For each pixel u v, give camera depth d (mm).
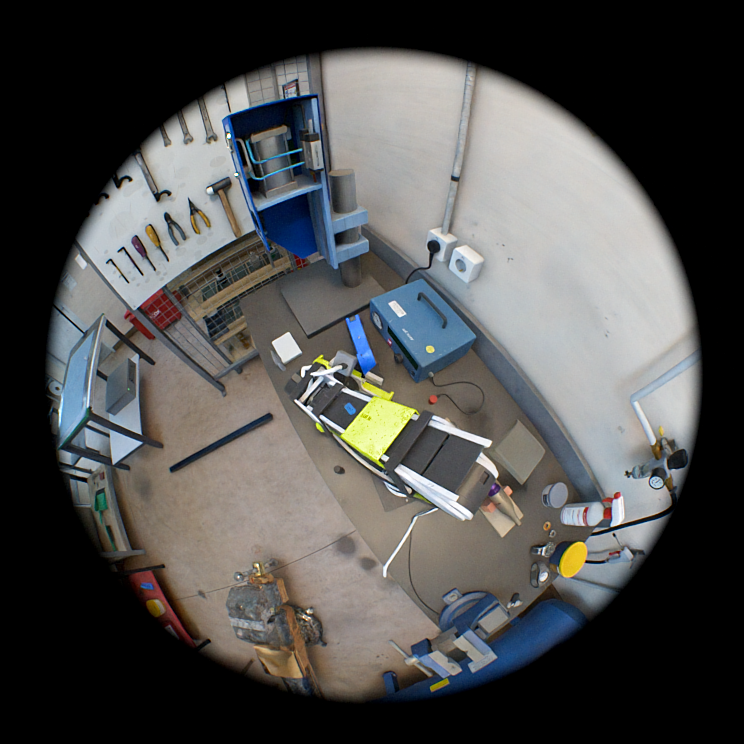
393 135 478
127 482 1252
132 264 587
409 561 506
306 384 402
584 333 390
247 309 862
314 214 585
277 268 1189
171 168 422
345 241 672
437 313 698
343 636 909
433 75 229
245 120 273
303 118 280
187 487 1315
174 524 1173
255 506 1302
